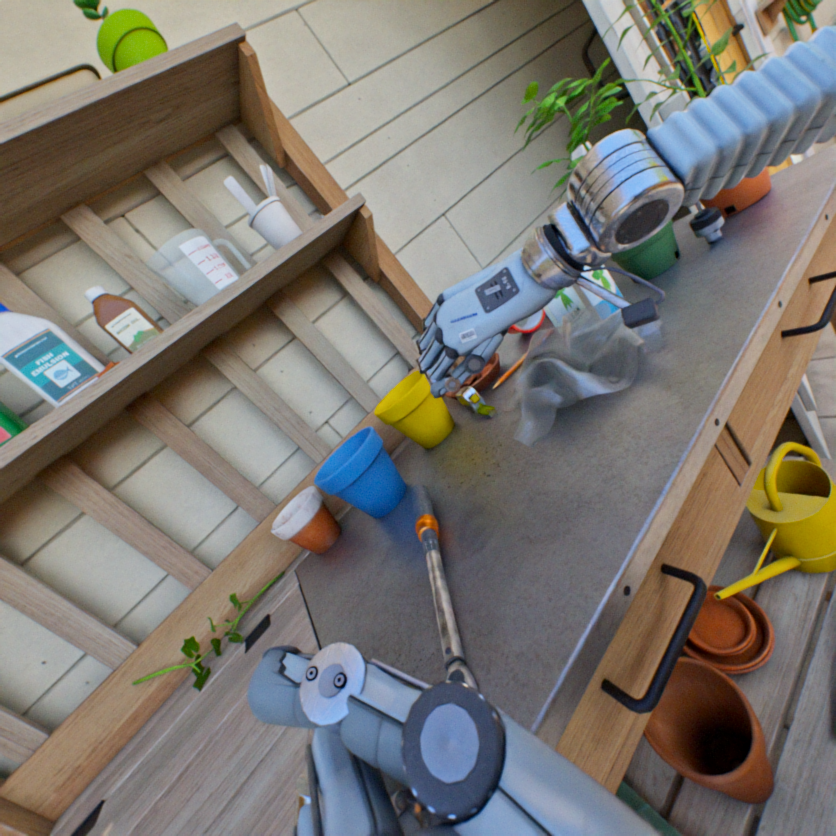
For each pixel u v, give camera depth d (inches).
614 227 11.46
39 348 20.15
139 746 22.34
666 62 43.50
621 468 13.29
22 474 20.79
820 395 47.11
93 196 24.39
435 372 17.20
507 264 14.56
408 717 3.36
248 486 27.62
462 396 25.03
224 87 24.83
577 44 47.31
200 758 17.20
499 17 42.00
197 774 16.43
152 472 26.58
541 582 11.92
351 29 34.38
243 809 13.13
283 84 31.56
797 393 36.89
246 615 26.64
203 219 27.07
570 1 47.08
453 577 14.91
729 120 10.37
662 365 16.18
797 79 9.82
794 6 68.14
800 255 15.82
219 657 24.29
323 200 30.07
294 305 29.55
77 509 24.75
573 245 12.65
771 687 24.95
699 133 10.52
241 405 29.20
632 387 16.43
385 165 35.28
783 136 10.41
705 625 28.76
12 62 24.27
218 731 17.88
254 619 25.14
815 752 21.82
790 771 21.90
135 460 26.19
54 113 18.66
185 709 21.99
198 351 26.60
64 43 25.45
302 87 32.24
